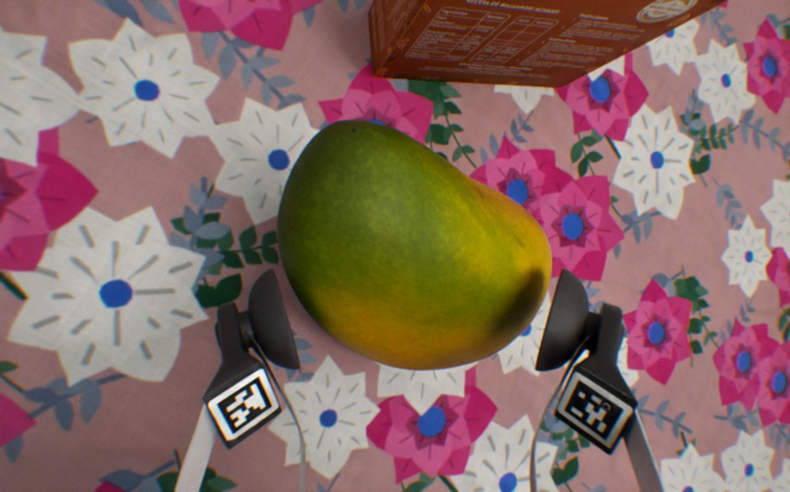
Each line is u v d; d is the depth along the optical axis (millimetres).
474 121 261
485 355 190
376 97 240
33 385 188
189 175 209
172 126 206
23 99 187
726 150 334
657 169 310
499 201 166
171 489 205
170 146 206
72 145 193
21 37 187
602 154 293
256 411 137
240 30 217
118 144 199
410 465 246
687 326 319
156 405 203
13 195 186
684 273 318
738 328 338
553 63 238
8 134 185
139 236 201
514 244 161
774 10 354
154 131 204
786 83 359
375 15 226
